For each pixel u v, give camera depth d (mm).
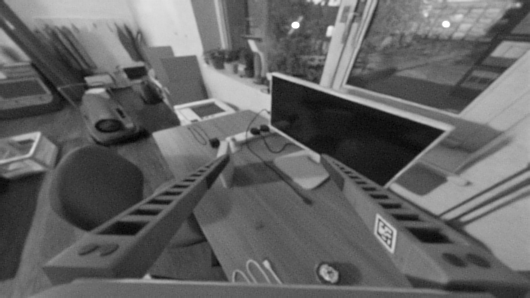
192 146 868
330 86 848
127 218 70
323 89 492
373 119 420
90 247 54
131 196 696
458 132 572
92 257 51
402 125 376
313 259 465
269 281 424
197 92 1680
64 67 2827
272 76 635
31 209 1288
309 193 640
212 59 1345
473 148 552
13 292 901
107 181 612
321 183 678
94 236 60
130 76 3012
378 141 438
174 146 868
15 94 2553
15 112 2365
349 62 736
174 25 1632
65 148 1884
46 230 1163
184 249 1071
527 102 432
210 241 501
